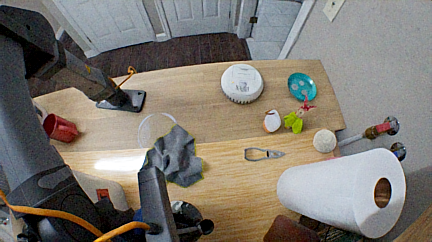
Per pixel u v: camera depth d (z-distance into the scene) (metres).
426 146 0.176
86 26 1.432
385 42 0.262
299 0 2.221
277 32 1.945
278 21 2.032
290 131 0.458
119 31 1.641
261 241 0.352
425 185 0.163
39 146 0.101
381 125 0.253
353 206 0.137
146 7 1.428
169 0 1.404
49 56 0.154
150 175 0.192
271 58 1.782
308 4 0.518
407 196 0.209
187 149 0.441
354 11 0.331
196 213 0.356
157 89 0.513
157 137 0.458
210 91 0.507
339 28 0.415
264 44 1.861
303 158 0.428
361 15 0.311
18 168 0.077
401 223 0.204
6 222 0.329
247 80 0.473
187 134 0.452
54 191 0.094
